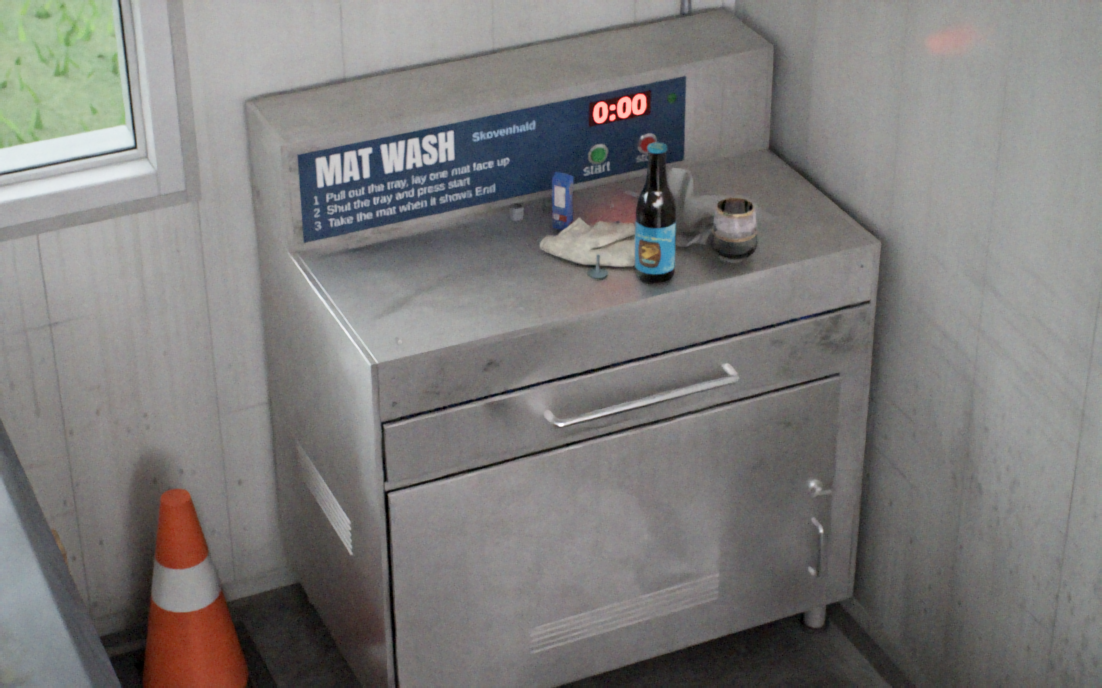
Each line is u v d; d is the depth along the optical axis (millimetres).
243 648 4560
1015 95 3708
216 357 4432
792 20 4347
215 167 4230
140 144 4207
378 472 3904
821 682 4492
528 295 3980
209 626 4344
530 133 4210
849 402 4300
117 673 4499
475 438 3942
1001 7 3690
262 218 4233
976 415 4047
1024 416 3900
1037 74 3637
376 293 3989
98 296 4257
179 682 4370
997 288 3888
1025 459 3929
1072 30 3524
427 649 4132
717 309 4051
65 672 3094
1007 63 3710
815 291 4129
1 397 4273
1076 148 3585
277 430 4501
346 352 3904
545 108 4198
